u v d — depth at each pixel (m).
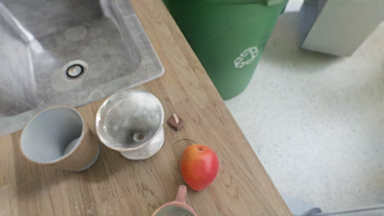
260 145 1.436
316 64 1.756
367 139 1.469
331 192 1.309
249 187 0.442
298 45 1.847
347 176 1.354
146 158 0.456
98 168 0.453
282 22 1.971
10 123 0.493
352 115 1.550
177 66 0.579
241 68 1.269
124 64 0.792
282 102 1.588
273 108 1.564
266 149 1.424
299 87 1.651
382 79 1.700
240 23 0.934
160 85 0.550
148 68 0.571
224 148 0.478
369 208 0.735
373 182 1.340
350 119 1.535
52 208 0.417
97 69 0.780
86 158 0.414
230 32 0.994
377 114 1.557
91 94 0.532
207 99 0.534
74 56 0.805
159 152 0.472
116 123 0.438
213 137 0.490
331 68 1.740
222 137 0.490
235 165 0.462
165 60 0.587
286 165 1.378
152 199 0.428
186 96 0.537
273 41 1.862
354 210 0.801
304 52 1.812
